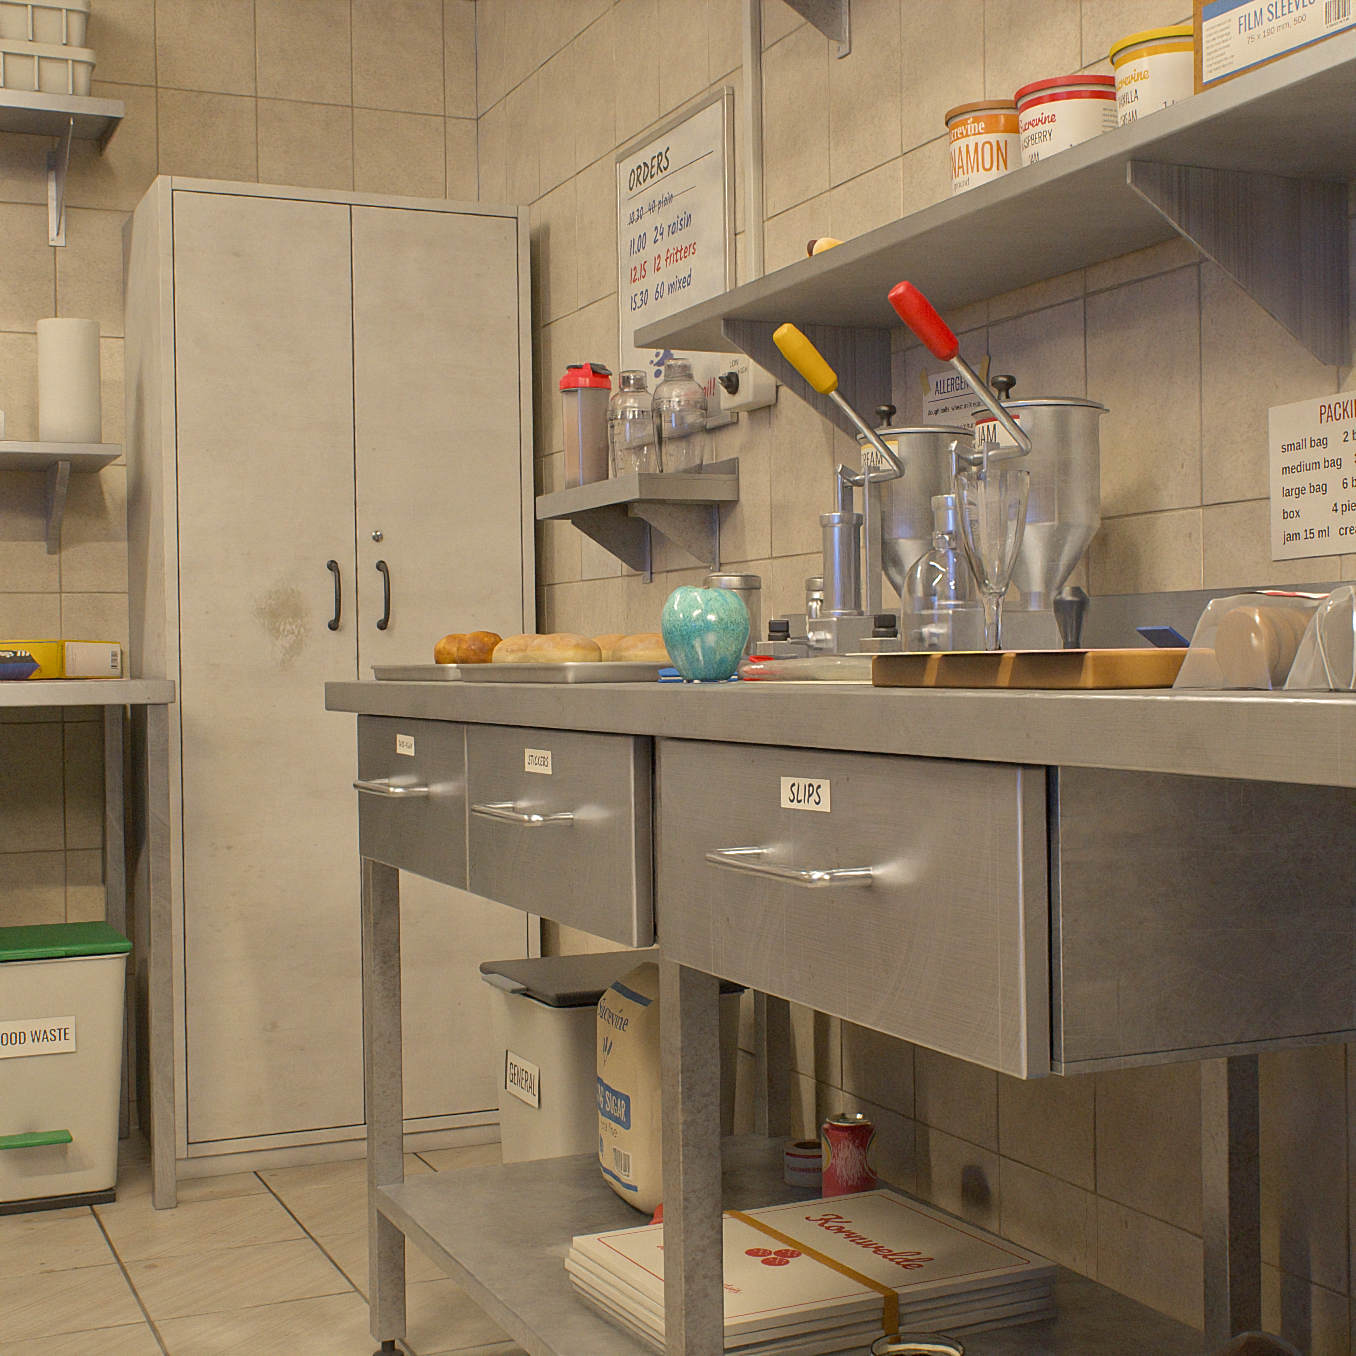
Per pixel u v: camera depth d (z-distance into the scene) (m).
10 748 3.832
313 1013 3.615
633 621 3.455
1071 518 1.944
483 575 3.746
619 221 3.448
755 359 2.524
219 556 3.545
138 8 3.929
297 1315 2.783
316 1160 3.625
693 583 3.215
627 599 3.479
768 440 2.954
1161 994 1.170
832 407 2.569
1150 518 2.112
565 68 3.720
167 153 3.952
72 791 3.879
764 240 2.955
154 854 3.329
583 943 3.707
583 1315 2.044
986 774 1.169
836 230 2.747
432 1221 2.396
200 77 3.978
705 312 2.506
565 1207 2.450
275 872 3.586
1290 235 1.799
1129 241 2.069
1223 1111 1.879
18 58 3.566
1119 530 2.162
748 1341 1.855
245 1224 3.241
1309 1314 1.905
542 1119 2.867
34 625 3.850
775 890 1.430
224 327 3.548
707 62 3.133
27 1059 3.319
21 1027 3.311
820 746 1.318
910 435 2.158
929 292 2.343
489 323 3.750
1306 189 1.807
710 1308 1.656
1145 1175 2.138
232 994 3.555
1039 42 2.288
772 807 1.433
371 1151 2.574
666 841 1.613
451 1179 2.590
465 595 3.731
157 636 3.590
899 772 1.263
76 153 3.881
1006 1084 2.387
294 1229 3.209
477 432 3.741
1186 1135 2.072
